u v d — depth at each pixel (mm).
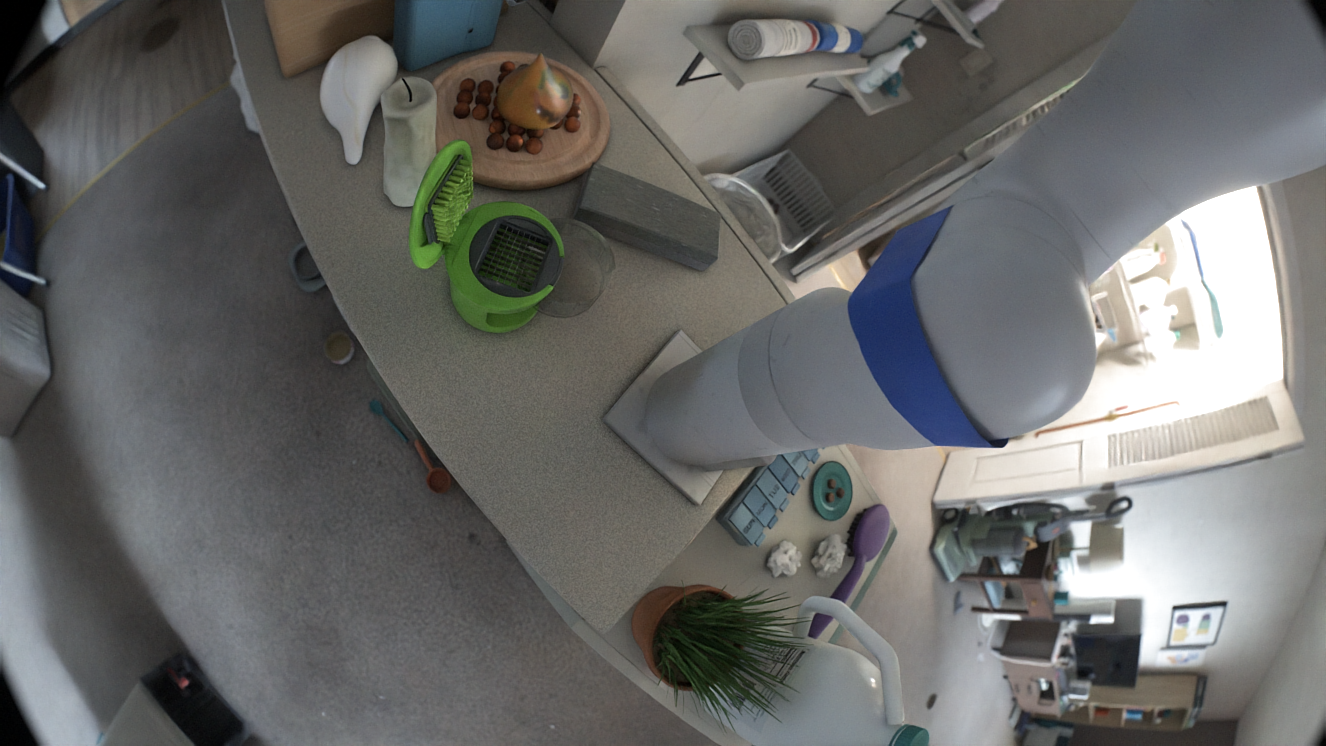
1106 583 1643
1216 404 847
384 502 970
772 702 353
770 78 536
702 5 451
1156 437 1150
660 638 364
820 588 565
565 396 360
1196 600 1088
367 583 889
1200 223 1053
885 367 165
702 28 498
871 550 584
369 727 754
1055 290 104
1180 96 51
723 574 500
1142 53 57
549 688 1042
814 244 2022
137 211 603
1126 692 1547
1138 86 66
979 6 785
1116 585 1584
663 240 412
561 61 440
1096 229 121
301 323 936
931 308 138
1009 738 2292
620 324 400
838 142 1608
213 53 749
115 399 533
